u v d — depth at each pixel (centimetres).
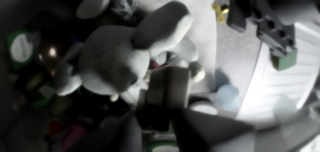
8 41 20.1
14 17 42.2
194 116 5.7
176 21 9.2
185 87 6.5
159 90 7.0
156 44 9.3
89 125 40.0
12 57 23.8
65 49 21.4
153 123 7.6
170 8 12.2
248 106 33.2
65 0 25.0
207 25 24.2
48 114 44.7
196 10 23.0
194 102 34.8
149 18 11.7
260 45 23.5
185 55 21.9
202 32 25.2
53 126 37.2
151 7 24.2
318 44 15.2
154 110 7.8
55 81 12.4
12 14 38.9
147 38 9.5
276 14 6.6
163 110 8.0
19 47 26.8
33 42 34.2
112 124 6.3
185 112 6.6
